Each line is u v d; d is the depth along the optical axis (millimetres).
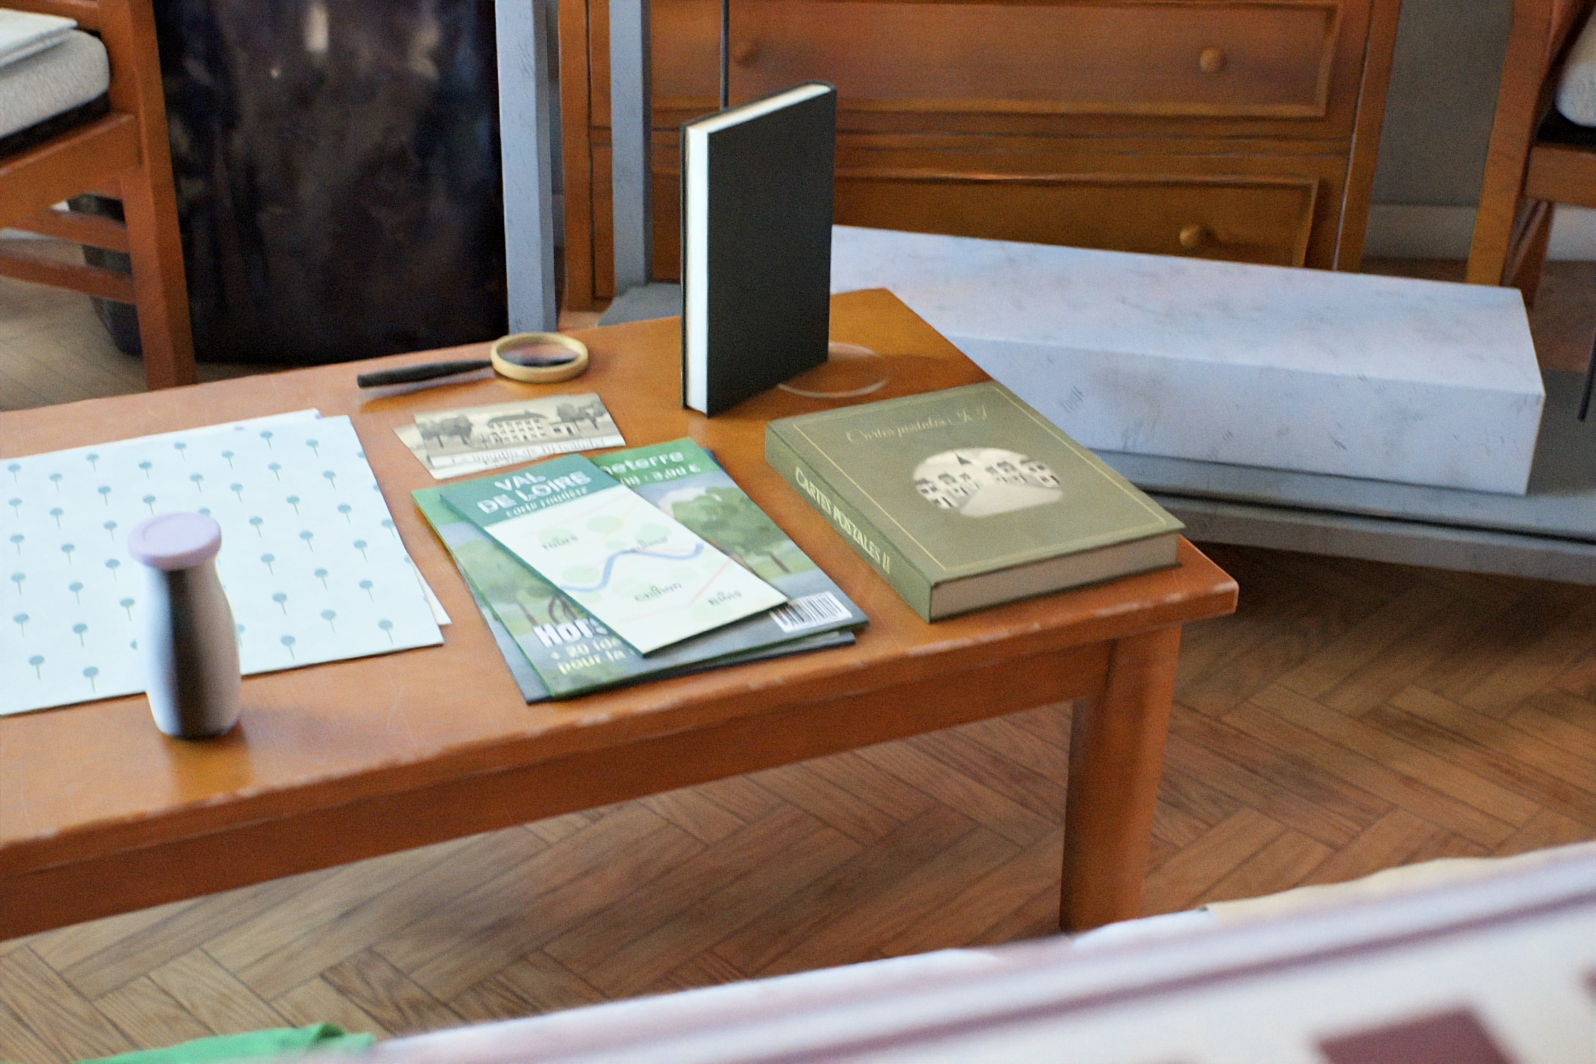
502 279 2464
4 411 2351
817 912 1631
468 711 1282
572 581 1392
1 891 1209
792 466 1534
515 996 1542
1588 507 1911
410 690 1300
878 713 1404
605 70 2277
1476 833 1737
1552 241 2832
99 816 1184
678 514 1485
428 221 2388
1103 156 2332
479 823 1318
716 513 1488
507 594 1386
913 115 2307
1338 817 1752
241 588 1395
